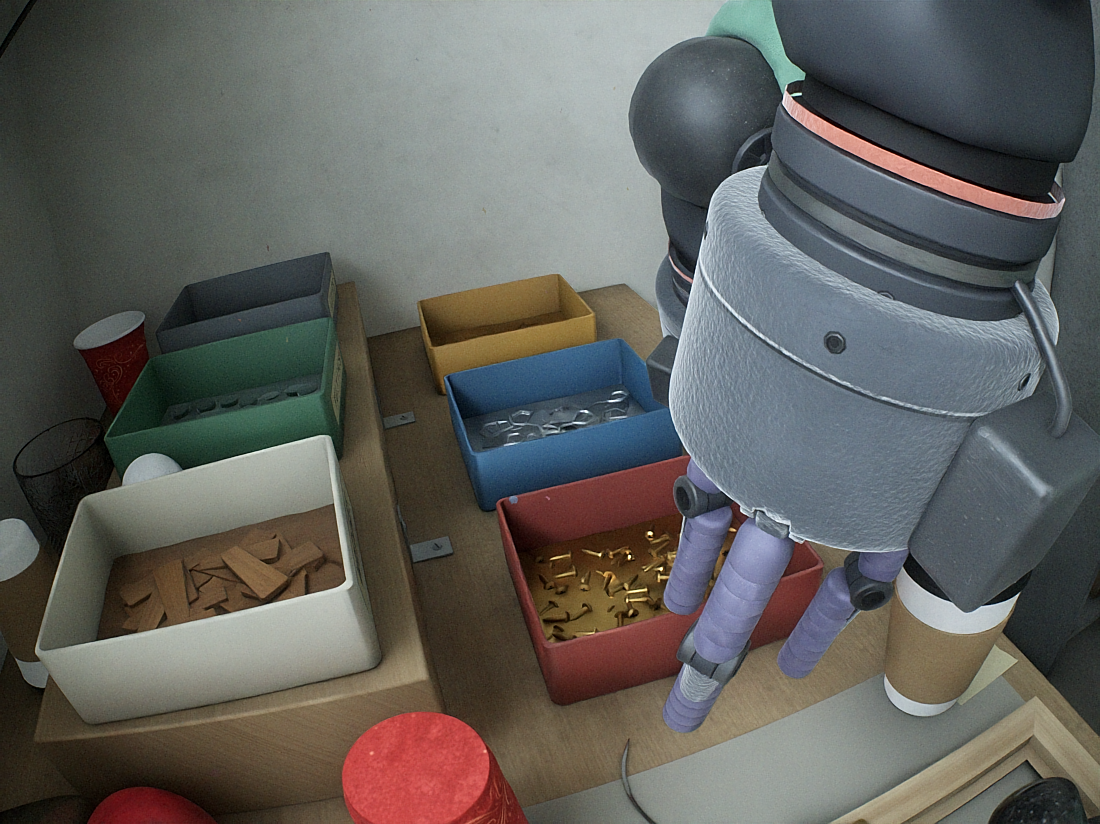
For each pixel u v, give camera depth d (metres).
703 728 0.334
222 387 0.525
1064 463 0.109
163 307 0.717
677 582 0.246
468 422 0.604
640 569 0.432
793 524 0.144
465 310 0.760
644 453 0.521
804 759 0.307
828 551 0.433
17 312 0.539
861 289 0.121
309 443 0.373
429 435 0.605
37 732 0.254
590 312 0.671
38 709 0.353
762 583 0.161
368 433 0.468
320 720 0.285
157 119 0.630
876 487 0.132
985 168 0.105
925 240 0.114
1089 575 1.089
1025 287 0.116
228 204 0.694
